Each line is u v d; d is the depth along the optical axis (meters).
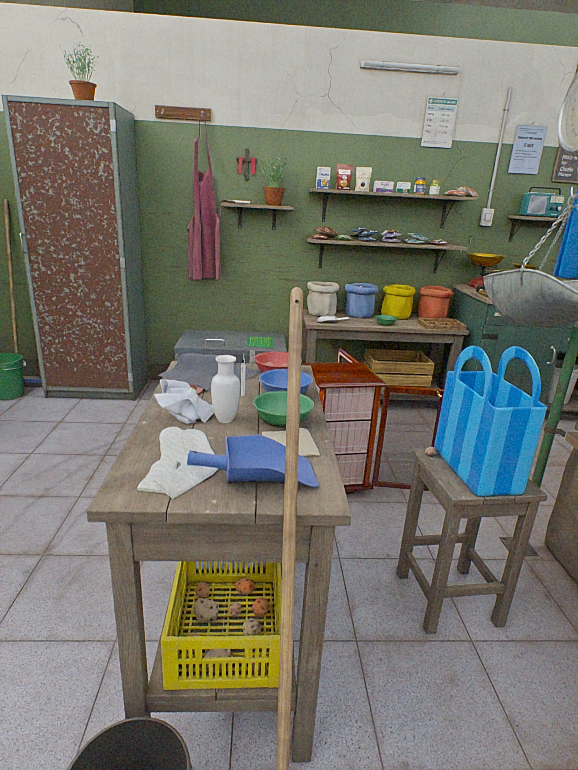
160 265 3.464
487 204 3.403
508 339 3.148
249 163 3.250
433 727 1.361
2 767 1.212
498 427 1.380
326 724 1.354
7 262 3.409
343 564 1.957
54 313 3.120
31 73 3.011
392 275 3.564
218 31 2.976
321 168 3.123
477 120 3.218
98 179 2.848
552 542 2.059
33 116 2.717
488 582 1.754
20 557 1.900
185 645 1.120
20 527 2.066
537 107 3.206
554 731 1.368
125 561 1.000
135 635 1.074
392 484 2.412
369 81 3.109
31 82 3.028
